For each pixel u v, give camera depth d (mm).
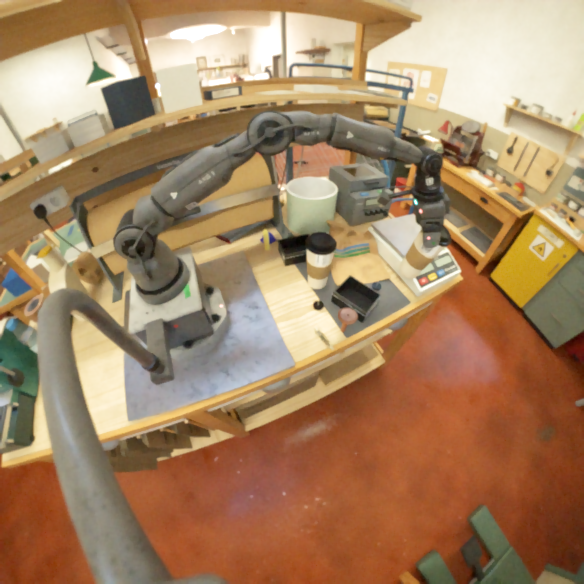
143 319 427
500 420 1117
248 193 681
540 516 679
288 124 289
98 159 546
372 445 1148
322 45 2949
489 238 2061
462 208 2382
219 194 655
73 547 648
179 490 976
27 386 431
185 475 1036
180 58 4914
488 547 631
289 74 683
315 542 819
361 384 1389
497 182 1706
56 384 85
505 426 1084
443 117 2011
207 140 693
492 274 1824
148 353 321
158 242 432
